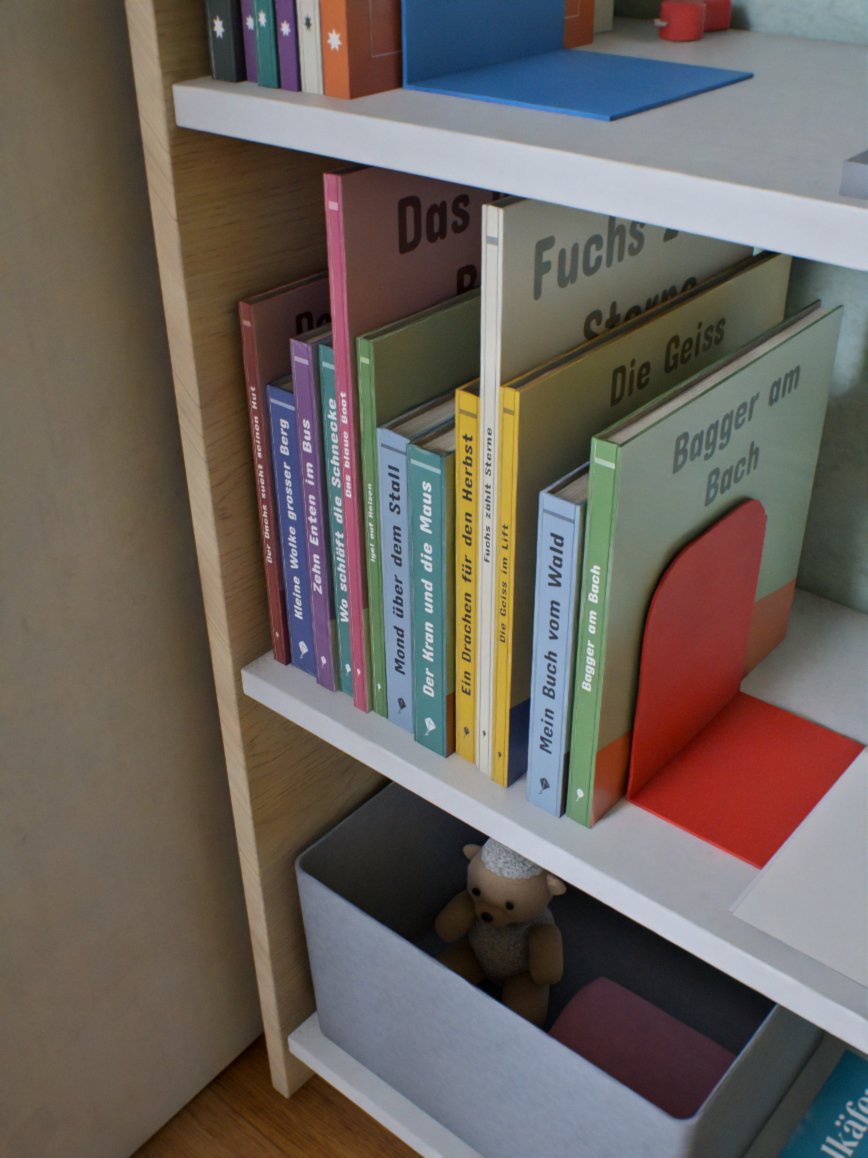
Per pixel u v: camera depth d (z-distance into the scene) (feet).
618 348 1.720
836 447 2.234
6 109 1.666
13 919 2.218
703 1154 2.160
